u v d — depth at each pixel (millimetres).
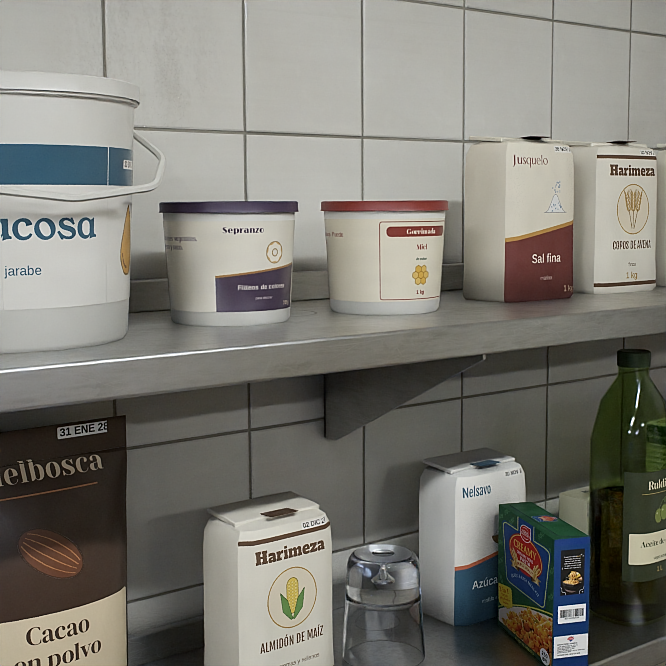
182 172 1069
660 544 1159
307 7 1140
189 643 1104
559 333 996
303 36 1140
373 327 901
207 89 1077
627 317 1053
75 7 989
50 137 745
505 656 1088
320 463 1201
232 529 973
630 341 1506
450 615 1166
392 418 1258
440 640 1129
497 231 1113
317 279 1161
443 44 1257
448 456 1206
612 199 1206
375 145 1210
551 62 1367
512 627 1133
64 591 901
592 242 1209
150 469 1075
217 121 1087
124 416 960
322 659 1023
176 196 1067
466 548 1156
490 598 1180
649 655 1121
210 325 917
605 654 1091
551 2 1358
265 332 871
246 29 1098
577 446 1458
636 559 1148
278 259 927
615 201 1209
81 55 996
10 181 737
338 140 1179
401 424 1267
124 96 788
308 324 927
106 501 940
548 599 1050
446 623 1174
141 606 1082
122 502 957
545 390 1412
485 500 1164
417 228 992
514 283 1113
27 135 737
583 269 1220
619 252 1219
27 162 740
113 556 938
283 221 926
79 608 909
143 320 968
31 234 748
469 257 1147
